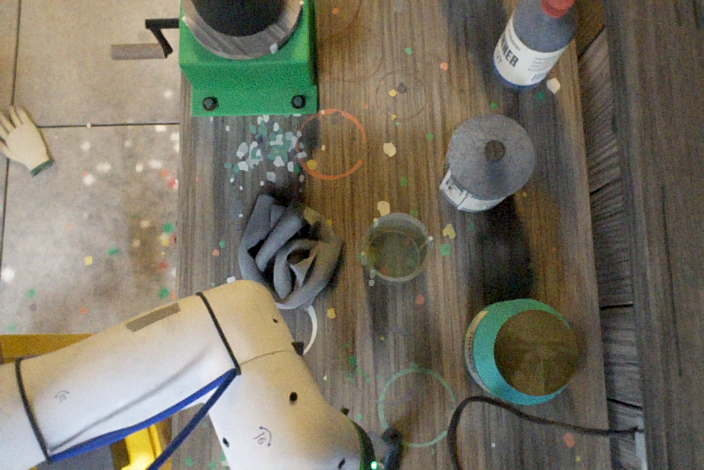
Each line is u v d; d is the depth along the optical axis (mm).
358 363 893
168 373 555
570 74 963
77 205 1815
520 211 928
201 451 874
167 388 557
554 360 760
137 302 1767
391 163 941
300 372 570
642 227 392
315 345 897
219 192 936
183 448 875
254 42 849
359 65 968
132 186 1823
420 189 934
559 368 759
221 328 571
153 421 532
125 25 1908
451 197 899
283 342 585
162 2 1920
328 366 892
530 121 951
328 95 960
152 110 1862
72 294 1772
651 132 402
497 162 808
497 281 911
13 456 512
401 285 911
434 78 964
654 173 397
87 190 1822
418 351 895
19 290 1775
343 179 938
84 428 540
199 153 946
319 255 883
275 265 884
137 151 1841
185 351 562
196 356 564
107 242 1796
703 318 382
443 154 943
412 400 884
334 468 544
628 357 856
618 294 886
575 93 958
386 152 943
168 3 1919
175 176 1827
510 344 764
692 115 404
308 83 936
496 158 783
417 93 960
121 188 1822
